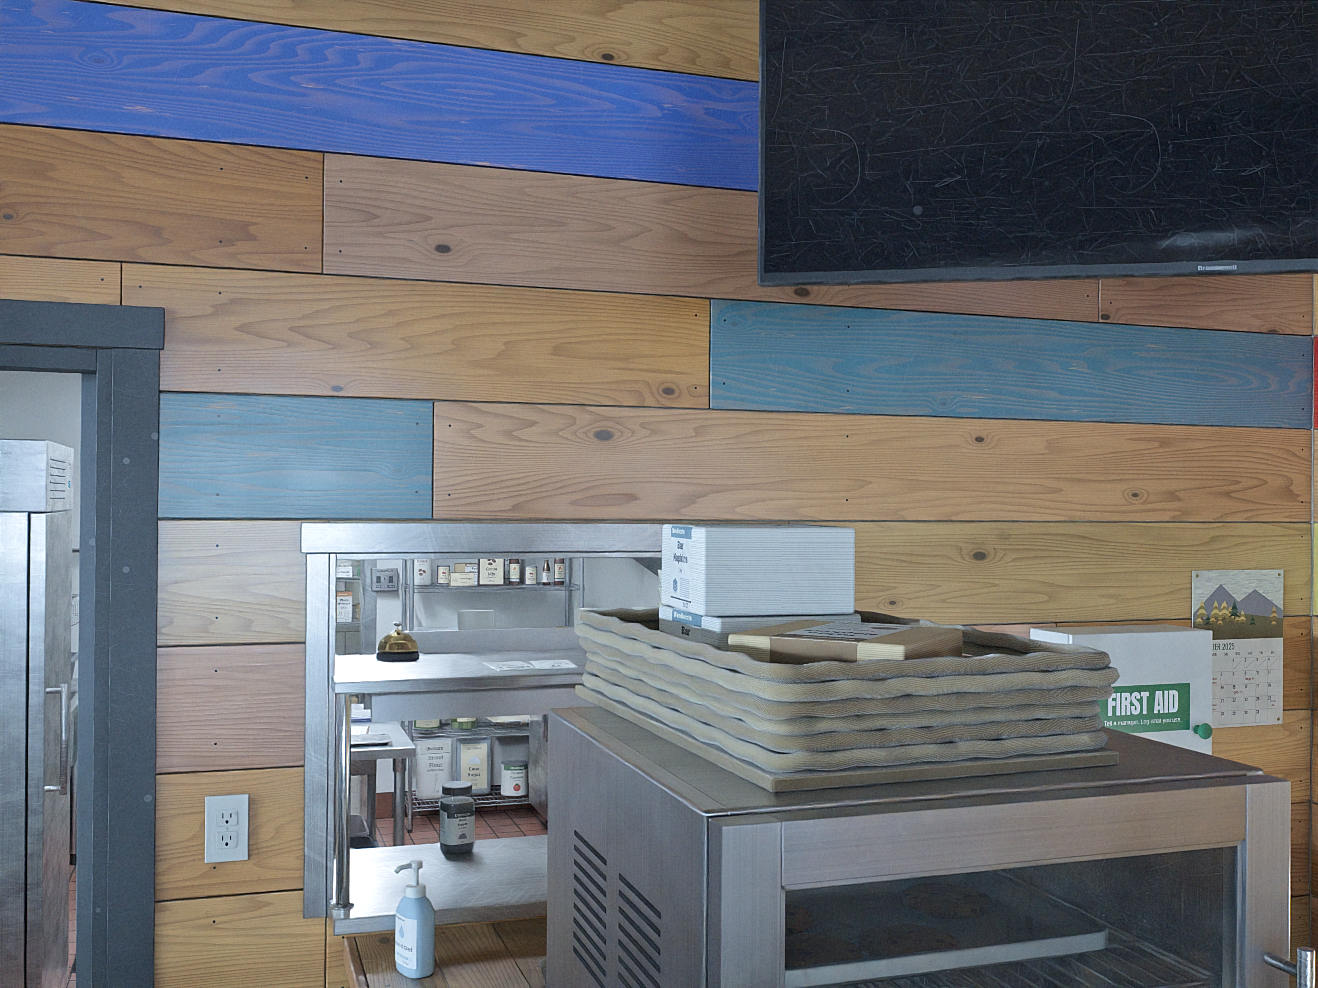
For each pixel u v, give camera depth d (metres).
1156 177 1.873
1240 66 1.851
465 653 2.637
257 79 2.250
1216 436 2.918
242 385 2.242
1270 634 2.960
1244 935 1.015
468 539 2.360
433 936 2.109
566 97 2.430
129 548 2.174
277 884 2.259
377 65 2.317
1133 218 1.879
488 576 7.234
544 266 2.416
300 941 2.270
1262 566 2.960
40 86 2.139
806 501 2.589
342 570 9.562
